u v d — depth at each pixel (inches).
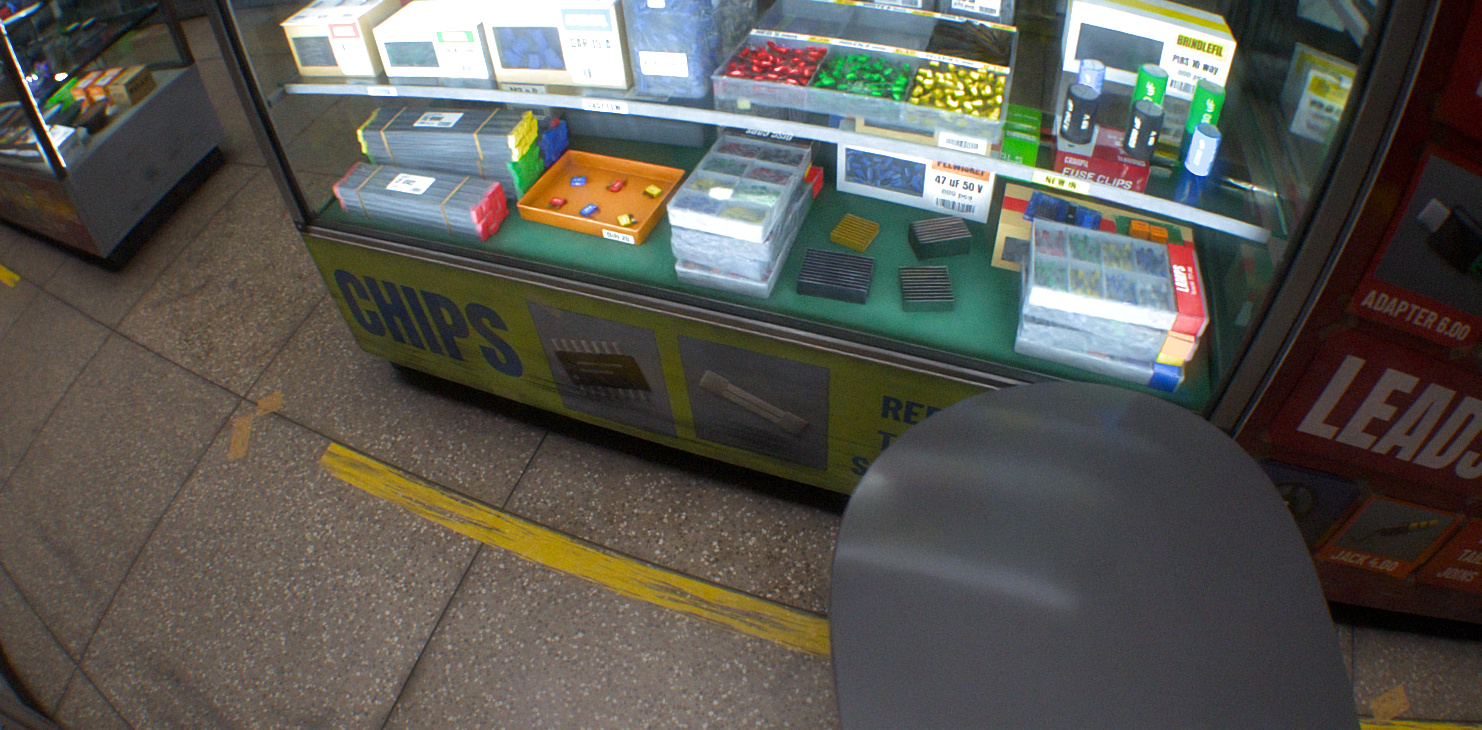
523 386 39.76
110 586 35.58
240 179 65.39
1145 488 20.95
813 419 33.17
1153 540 19.77
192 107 61.07
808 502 39.69
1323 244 18.42
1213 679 16.71
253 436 43.67
